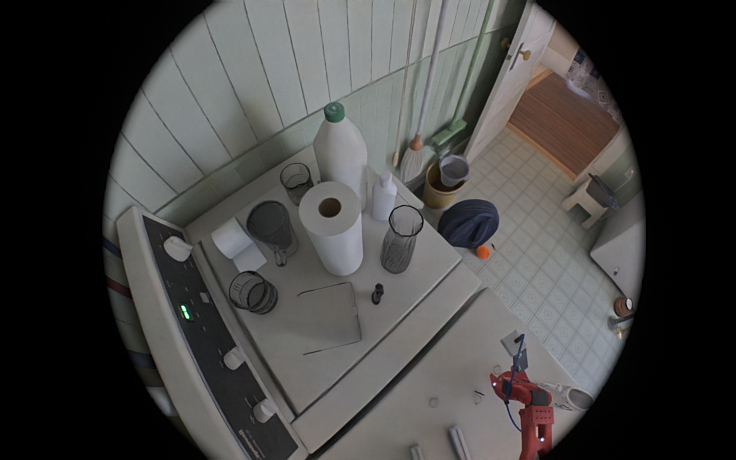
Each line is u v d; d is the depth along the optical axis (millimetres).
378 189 556
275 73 573
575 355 1350
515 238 1698
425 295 620
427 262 626
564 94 2546
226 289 582
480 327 571
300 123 728
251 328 544
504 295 1519
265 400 424
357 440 465
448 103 1302
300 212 416
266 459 350
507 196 1855
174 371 361
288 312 564
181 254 535
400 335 561
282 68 576
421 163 1332
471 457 449
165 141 491
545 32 1277
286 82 611
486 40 1095
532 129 2216
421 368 531
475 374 525
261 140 685
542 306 1489
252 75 536
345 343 538
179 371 362
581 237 1716
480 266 1602
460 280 621
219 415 346
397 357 540
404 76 853
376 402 516
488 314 584
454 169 1728
